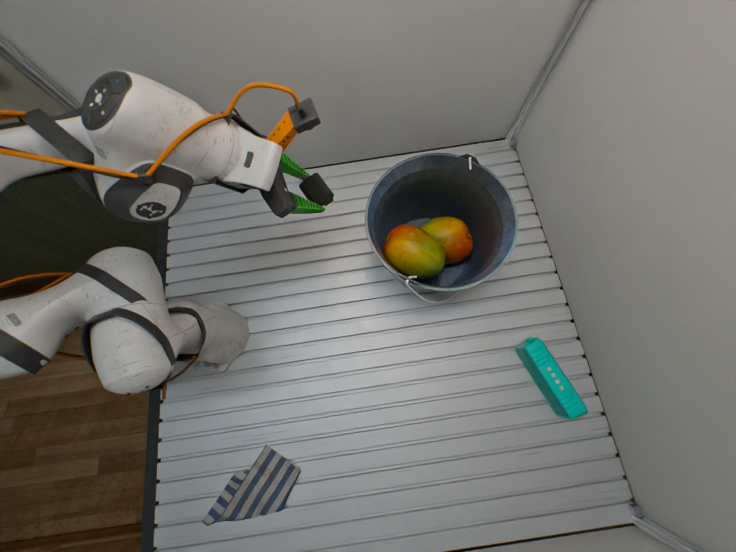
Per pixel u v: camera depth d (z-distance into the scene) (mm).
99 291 500
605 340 732
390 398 802
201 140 384
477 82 790
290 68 683
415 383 819
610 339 716
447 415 796
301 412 802
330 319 867
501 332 849
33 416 1697
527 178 958
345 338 863
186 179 406
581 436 760
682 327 543
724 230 458
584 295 781
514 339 831
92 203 1180
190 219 976
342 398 807
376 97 789
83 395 1718
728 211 450
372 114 839
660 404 611
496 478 742
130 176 356
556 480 735
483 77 778
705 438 533
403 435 776
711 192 468
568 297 846
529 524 713
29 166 408
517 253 899
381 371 822
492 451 769
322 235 941
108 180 374
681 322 544
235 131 426
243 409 821
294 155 947
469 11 624
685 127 490
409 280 637
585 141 701
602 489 726
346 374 835
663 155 531
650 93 537
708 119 457
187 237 962
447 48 692
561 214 823
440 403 794
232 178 434
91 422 1676
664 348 584
